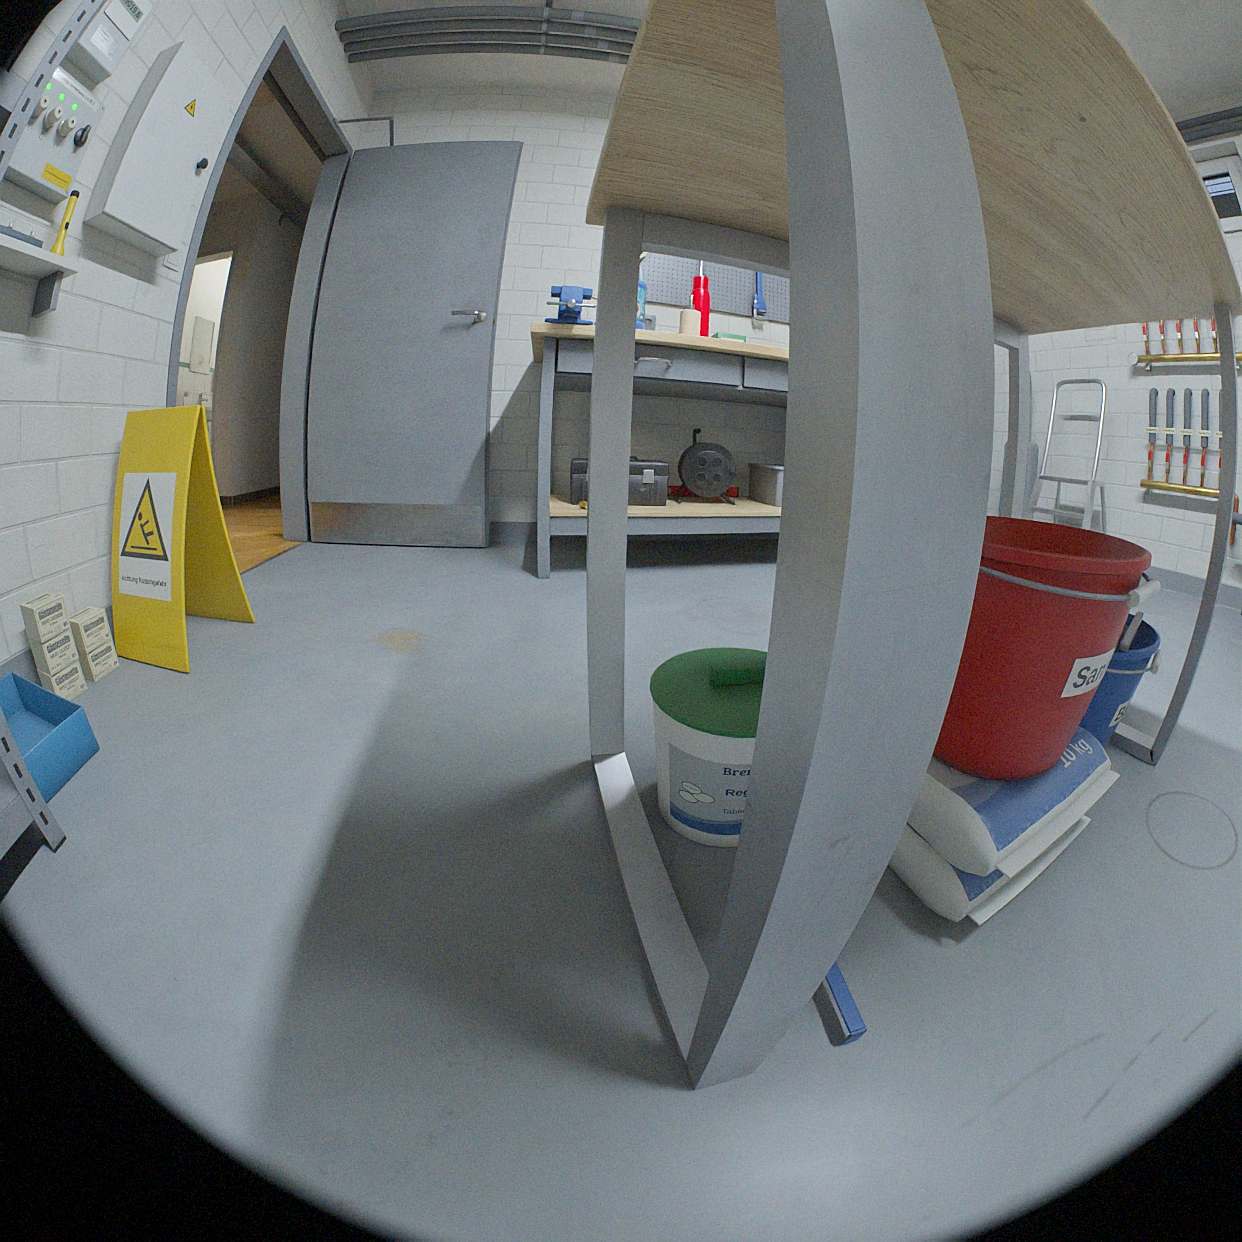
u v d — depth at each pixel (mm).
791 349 112
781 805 107
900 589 97
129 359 553
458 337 1799
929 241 89
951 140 90
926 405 93
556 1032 198
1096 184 268
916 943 281
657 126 354
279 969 149
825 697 95
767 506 1994
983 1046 125
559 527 1589
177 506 589
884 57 81
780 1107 120
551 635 1113
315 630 915
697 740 448
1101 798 403
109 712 314
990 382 100
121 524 515
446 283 1749
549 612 1270
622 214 535
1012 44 156
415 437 1804
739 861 129
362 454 1744
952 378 95
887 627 98
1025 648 323
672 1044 196
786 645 113
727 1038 124
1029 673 322
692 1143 88
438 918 301
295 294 1552
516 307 1985
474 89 1704
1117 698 425
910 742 108
